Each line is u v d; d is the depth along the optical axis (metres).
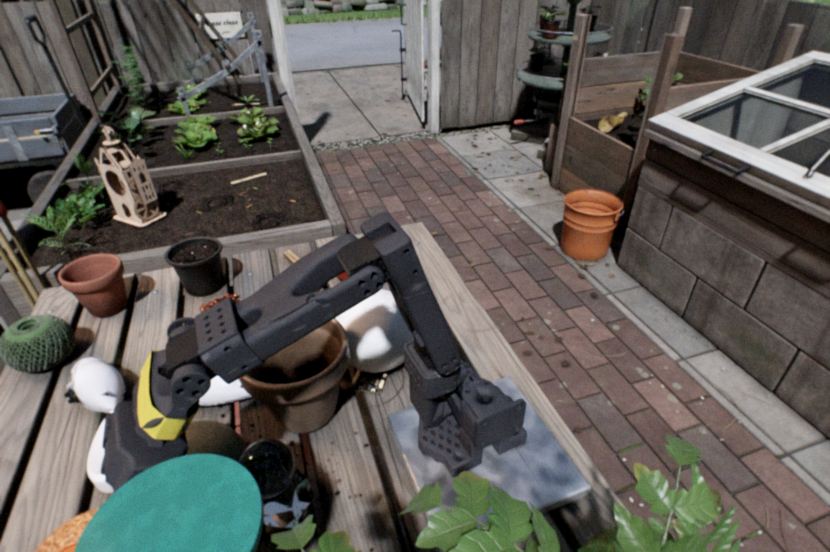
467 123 3.665
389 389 0.573
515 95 3.668
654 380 1.641
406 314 0.428
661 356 1.730
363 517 0.448
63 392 0.575
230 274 1.387
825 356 1.401
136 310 0.699
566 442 0.511
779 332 1.520
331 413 0.524
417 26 3.440
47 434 0.527
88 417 0.544
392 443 0.512
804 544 1.200
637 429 1.480
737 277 1.621
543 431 0.502
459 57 3.375
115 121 2.318
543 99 3.194
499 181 2.953
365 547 0.426
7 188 2.948
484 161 3.207
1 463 0.498
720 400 1.567
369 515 0.449
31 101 2.681
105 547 0.274
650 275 2.007
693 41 2.754
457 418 0.464
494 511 0.238
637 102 2.716
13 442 0.519
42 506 0.460
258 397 0.458
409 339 0.559
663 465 1.381
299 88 4.761
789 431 1.470
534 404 0.552
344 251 0.360
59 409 0.554
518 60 3.525
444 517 0.237
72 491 0.472
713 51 2.650
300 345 0.545
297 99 4.448
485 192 2.830
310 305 0.332
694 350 1.753
